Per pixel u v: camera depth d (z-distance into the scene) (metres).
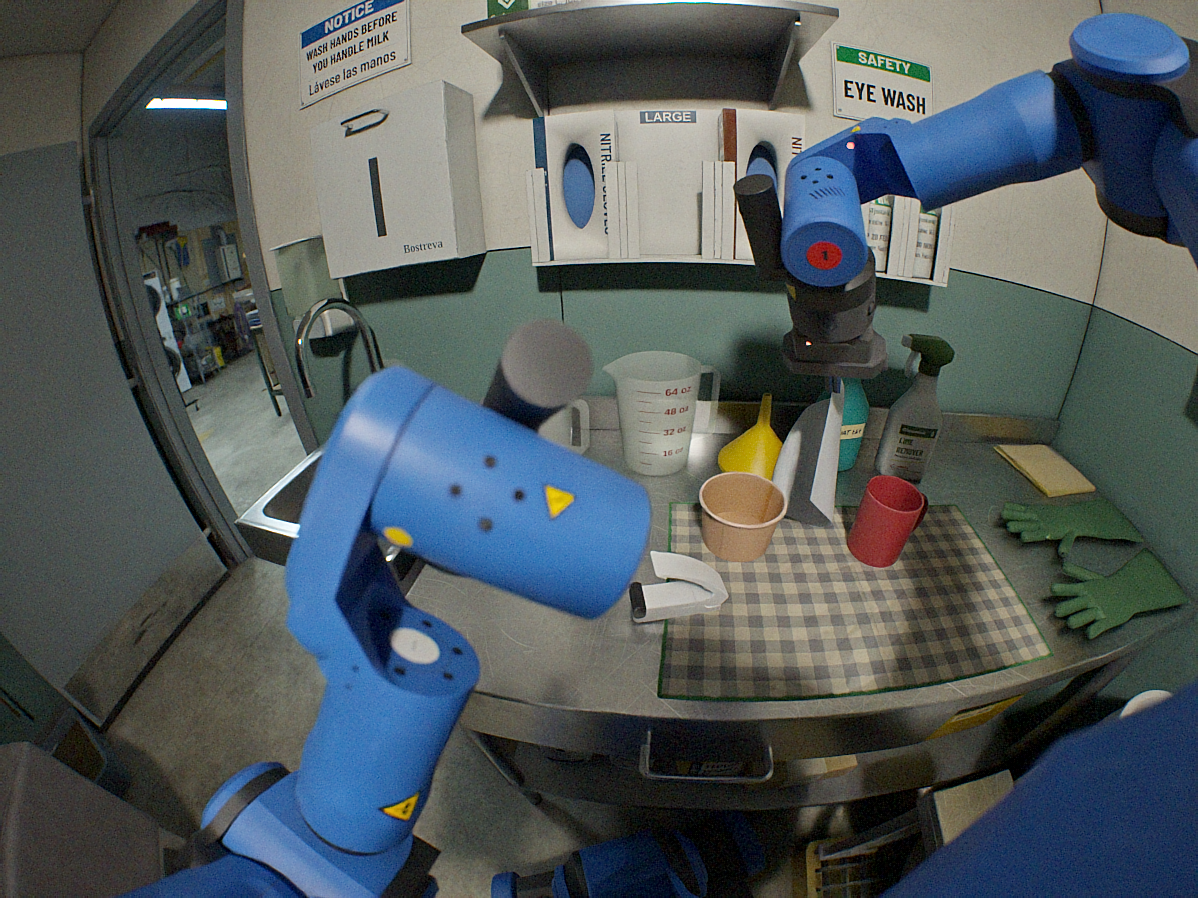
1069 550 0.382
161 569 1.090
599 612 0.151
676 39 0.424
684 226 0.630
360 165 0.534
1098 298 0.483
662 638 0.412
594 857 0.363
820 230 0.238
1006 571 0.408
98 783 0.378
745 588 0.462
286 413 3.191
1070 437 0.605
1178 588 0.231
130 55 0.399
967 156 0.164
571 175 0.587
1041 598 0.351
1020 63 0.326
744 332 0.712
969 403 0.689
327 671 0.118
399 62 0.520
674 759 0.401
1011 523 0.458
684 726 0.335
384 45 0.500
